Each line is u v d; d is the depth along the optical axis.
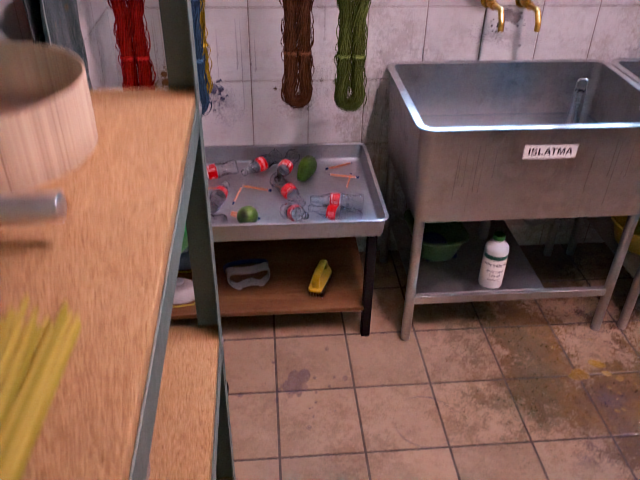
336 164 2.374
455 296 2.171
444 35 2.206
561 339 2.279
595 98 2.305
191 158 0.671
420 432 1.933
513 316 2.376
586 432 1.944
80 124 0.596
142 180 0.581
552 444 1.906
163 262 0.484
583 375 2.138
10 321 0.403
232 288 2.262
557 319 2.367
